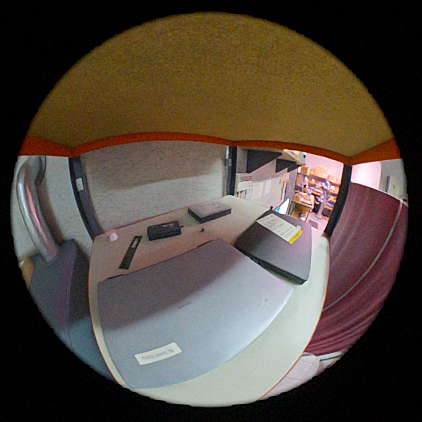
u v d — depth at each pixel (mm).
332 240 464
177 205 529
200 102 141
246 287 166
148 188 411
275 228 330
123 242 280
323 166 3065
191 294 155
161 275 184
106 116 102
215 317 118
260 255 235
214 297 151
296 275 168
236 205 552
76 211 223
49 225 121
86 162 210
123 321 81
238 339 81
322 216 3327
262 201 1194
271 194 1341
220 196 705
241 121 233
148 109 138
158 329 89
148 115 166
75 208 218
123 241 284
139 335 70
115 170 300
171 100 124
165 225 333
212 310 129
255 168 730
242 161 732
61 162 128
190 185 538
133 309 108
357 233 184
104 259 205
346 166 186
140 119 175
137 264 220
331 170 2800
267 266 216
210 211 430
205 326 104
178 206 535
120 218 365
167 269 199
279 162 1129
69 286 91
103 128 143
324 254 218
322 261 198
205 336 89
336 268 257
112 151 266
